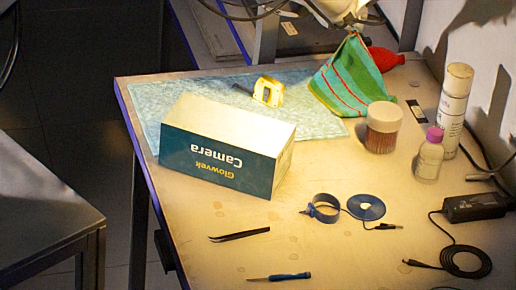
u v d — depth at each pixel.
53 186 2.442
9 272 2.281
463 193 2.499
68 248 2.357
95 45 4.156
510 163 2.514
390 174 2.525
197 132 2.403
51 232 2.343
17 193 2.417
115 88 2.698
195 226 2.358
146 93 2.654
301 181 2.485
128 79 2.695
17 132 3.774
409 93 2.744
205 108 2.460
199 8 3.477
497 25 2.508
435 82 2.784
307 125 2.618
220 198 2.425
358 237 2.374
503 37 2.490
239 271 2.277
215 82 2.706
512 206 2.459
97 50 4.135
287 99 2.681
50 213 2.382
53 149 3.729
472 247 2.376
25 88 3.944
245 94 2.682
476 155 2.596
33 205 2.395
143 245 2.923
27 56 4.076
